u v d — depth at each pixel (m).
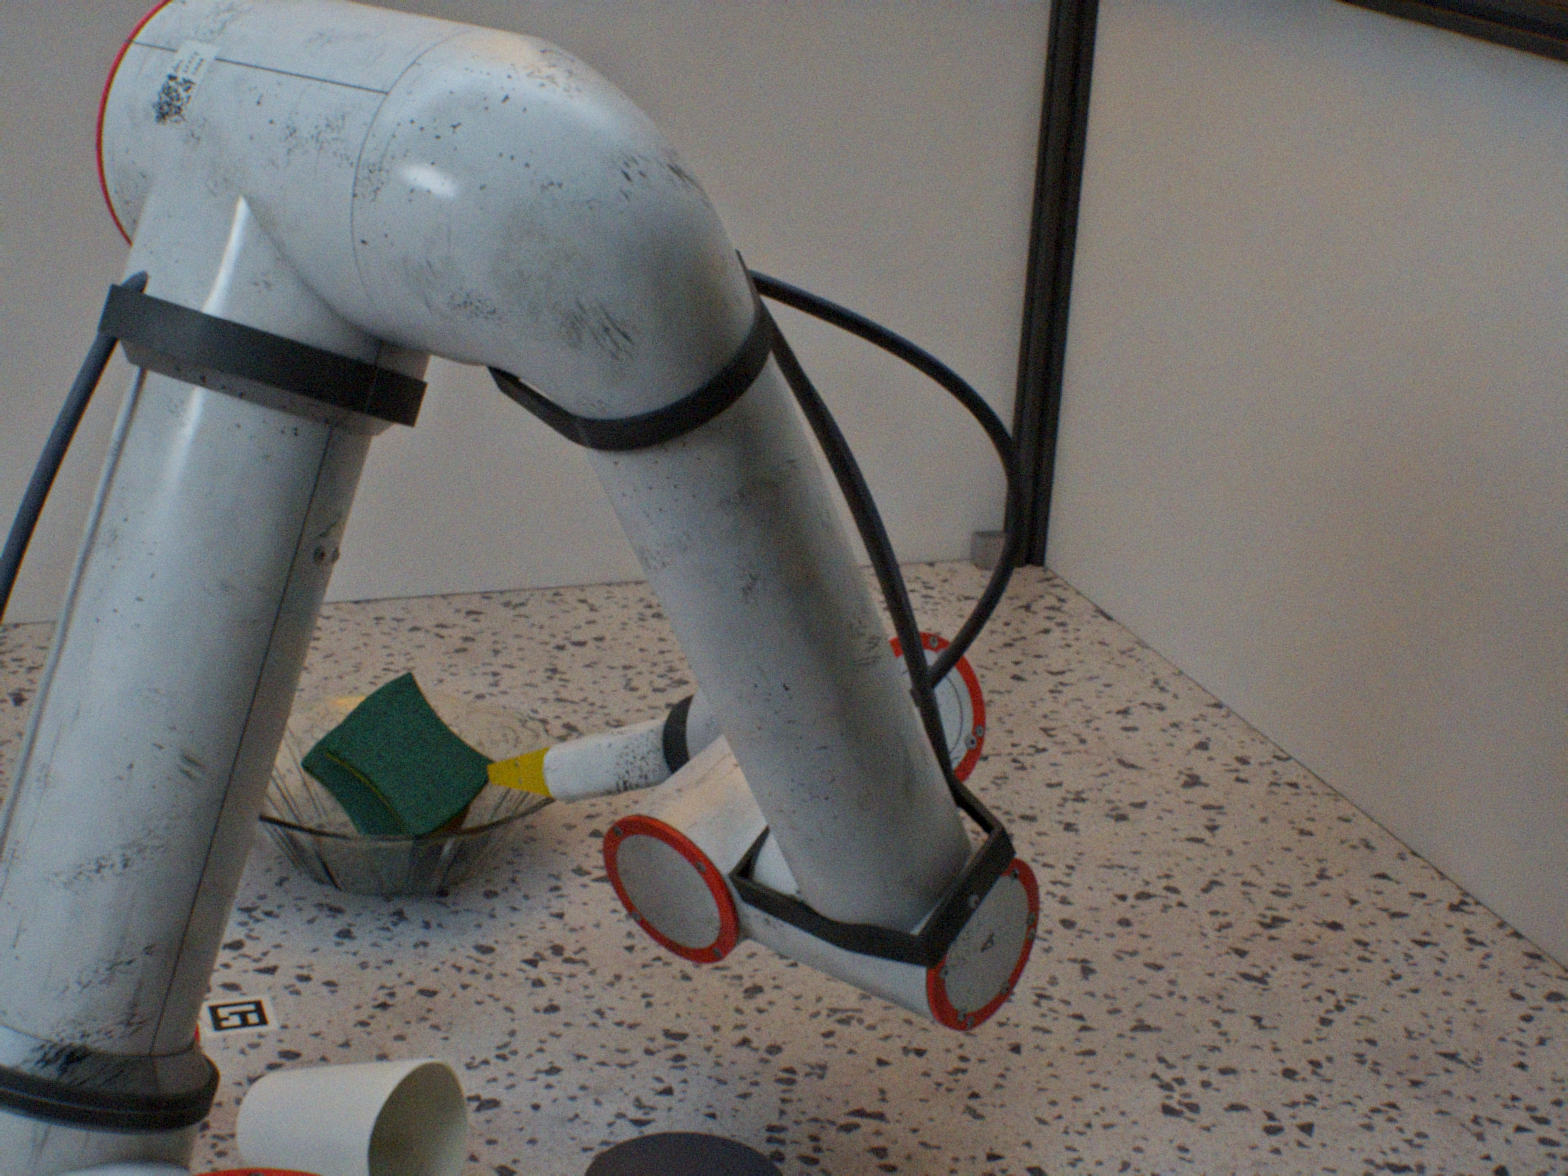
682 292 0.874
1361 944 1.640
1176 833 1.779
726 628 0.971
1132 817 1.800
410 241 0.866
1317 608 1.868
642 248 0.864
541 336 0.871
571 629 2.076
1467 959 1.629
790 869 1.104
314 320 0.916
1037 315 2.199
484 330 0.877
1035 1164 1.378
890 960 1.112
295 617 0.953
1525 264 1.614
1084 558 2.212
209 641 0.931
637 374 0.880
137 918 0.937
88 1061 0.934
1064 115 2.144
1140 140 2.071
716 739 1.227
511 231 0.855
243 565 0.932
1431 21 1.640
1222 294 1.966
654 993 1.528
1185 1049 1.502
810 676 0.993
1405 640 1.766
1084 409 2.194
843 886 1.082
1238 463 1.960
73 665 0.937
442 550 2.118
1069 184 2.168
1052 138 2.150
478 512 2.117
